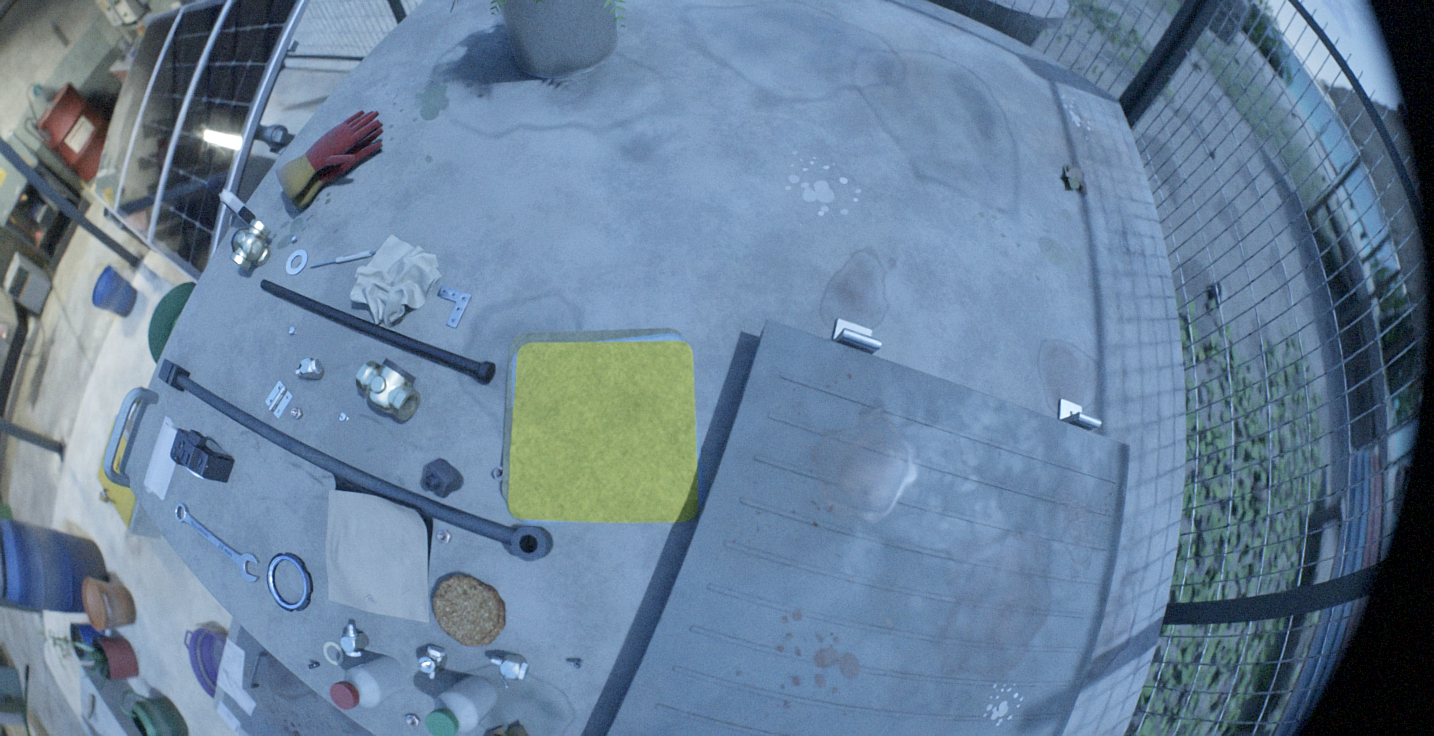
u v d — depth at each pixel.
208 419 0.674
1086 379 0.633
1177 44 0.687
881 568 0.513
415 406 0.651
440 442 0.658
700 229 0.789
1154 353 0.634
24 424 1.564
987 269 0.736
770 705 0.448
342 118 0.977
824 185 0.819
